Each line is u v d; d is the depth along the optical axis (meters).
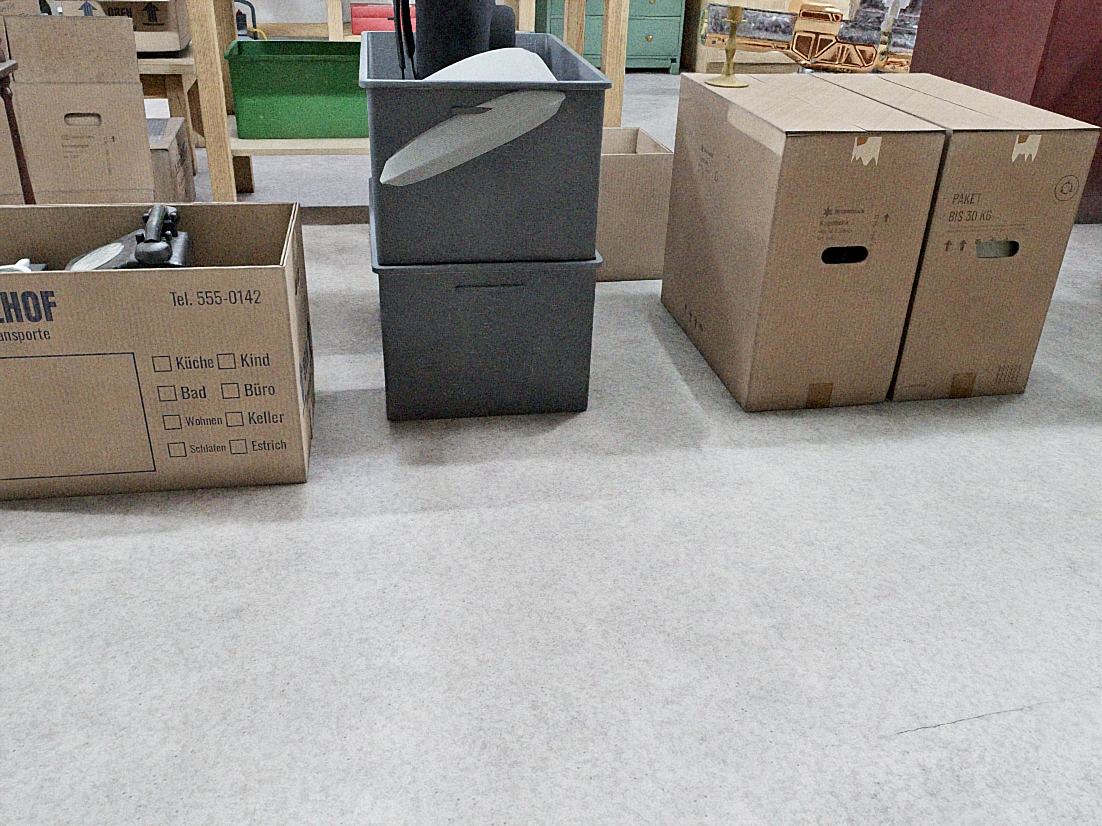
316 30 5.308
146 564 1.378
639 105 4.565
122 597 1.313
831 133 1.619
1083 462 1.725
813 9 4.640
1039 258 1.816
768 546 1.467
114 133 2.453
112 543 1.419
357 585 1.353
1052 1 2.707
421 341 1.703
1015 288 1.837
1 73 1.799
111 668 1.194
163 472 1.527
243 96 2.609
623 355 2.063
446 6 1.680
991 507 1.584
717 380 1.970
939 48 3.238
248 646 1.237
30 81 2.380
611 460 1.676
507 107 1.532
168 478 1.533
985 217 1.752
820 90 1.961
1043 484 1.654
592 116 1.570
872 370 1.855
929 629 1.310
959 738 1.140
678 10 5.254
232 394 1.483
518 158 1.583
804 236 1.697
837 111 1.774
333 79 2.632
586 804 1.039
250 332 1.442
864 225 1.708
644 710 1.162
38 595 1.311
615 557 1.430
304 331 1.666
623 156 2.307
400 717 1.140
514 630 1.281
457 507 1.532
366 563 1.397
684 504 1.562
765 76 2.100
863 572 1.418
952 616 1.336
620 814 1.029
